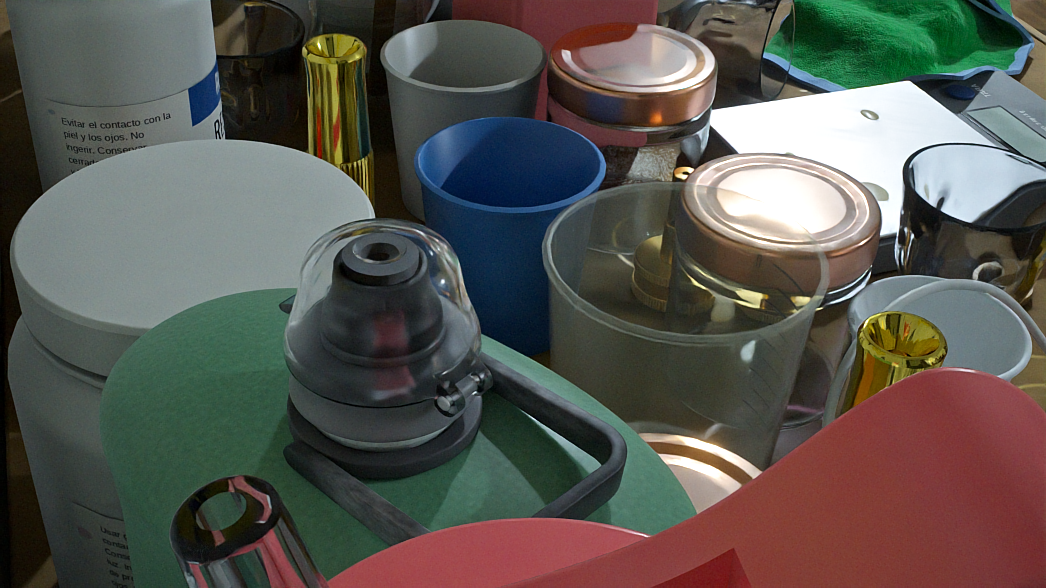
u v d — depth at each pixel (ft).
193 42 1.565
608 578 0.442
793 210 1.529
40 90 1.547
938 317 1.568
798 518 0.421
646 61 1.839
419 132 1.868
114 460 0.764
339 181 1.204
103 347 1.029
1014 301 1.554
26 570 1.391
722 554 0.432
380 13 2.047
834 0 2.552
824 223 1.508
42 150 1.610
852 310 1.491
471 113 1.827
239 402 0.768
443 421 0.712
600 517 0.713
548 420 0.751
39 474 1.153
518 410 0.771
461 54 2.010
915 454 0.408
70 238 1.113
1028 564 0.364
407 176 1.944
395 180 2.075
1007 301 1.547
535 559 0.506
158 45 1.523
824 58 2.425
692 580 0.436
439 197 1.578
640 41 1.893
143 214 1.148
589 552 0.509
